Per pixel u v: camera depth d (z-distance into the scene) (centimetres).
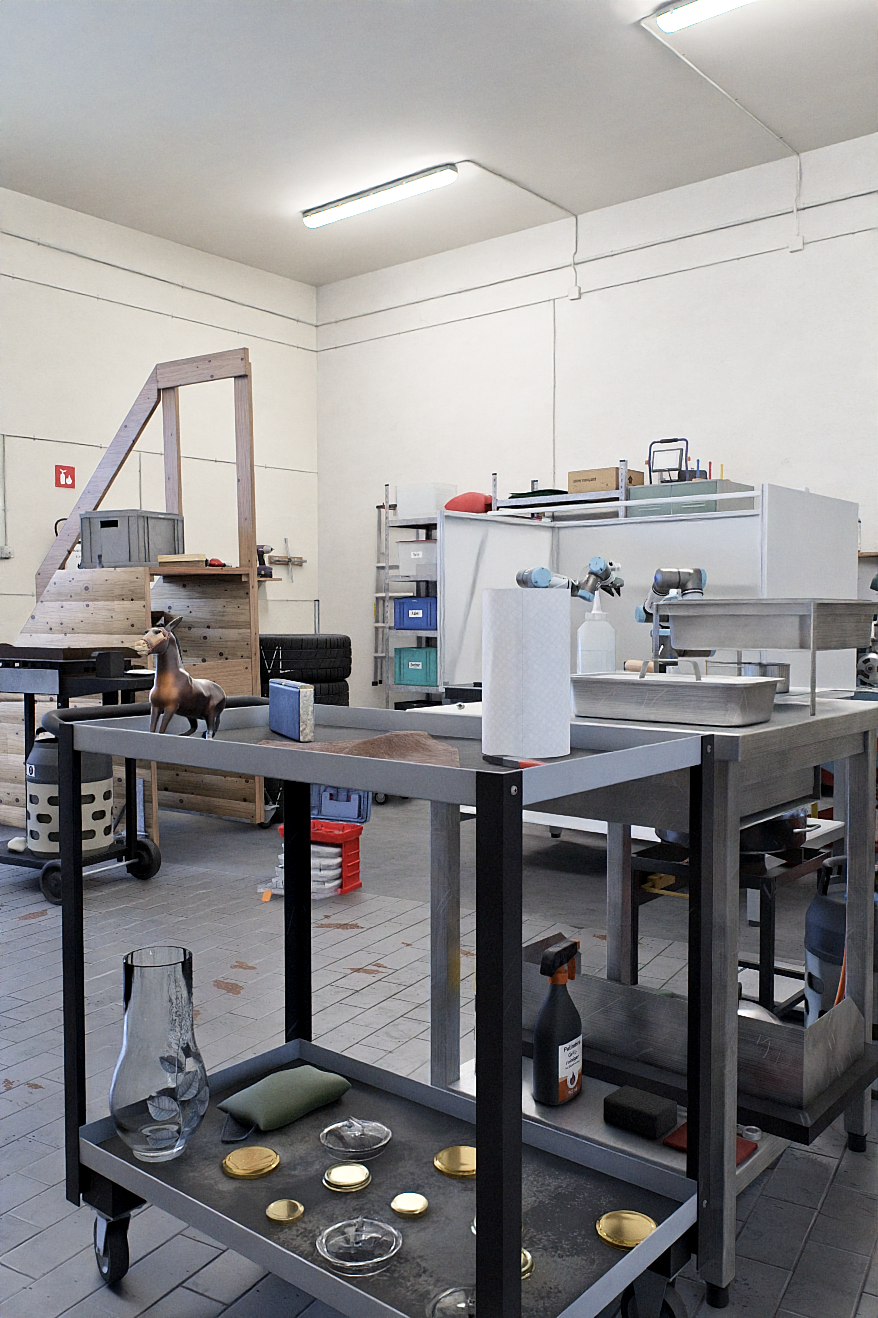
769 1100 178.2
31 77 553.0
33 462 716.6
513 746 148.4
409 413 846.7
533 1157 163.7
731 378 677.2
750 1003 201.8
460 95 572.6
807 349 646.2
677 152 643.5
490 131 615.3
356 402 882.5
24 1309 159.4
